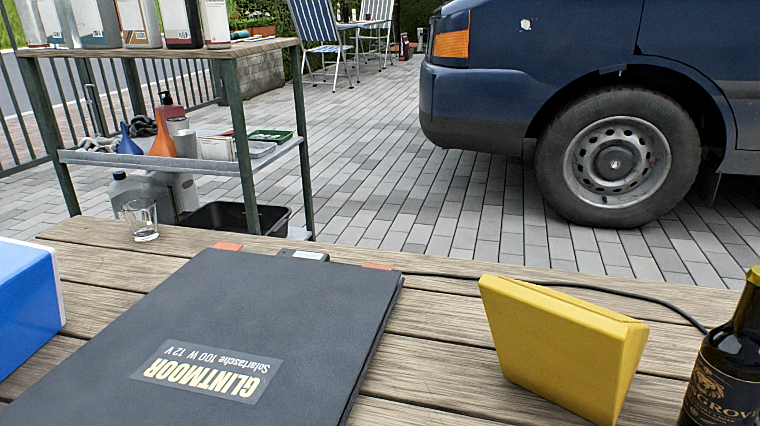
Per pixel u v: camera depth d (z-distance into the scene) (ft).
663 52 5.758
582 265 6.073
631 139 6.454
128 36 4.466
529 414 1.653
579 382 1.428
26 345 1.936
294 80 5.594
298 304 2.172
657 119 6.172
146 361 1.846
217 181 9.252
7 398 1.787
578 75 6.130
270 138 5.618
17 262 1.863
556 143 6.627
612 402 1.397
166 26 4.312
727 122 5.903
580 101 6.385
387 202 8.092
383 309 2.122
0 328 1.783
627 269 5.959
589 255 6.300
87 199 8.535
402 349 1.974
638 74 7.003
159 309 2.161
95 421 1.586
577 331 1.211
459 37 6.497
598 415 1.528
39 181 9.479
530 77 6.336
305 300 2.200
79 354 1.894
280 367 1.800
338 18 20.241
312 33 17.283
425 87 7.178
